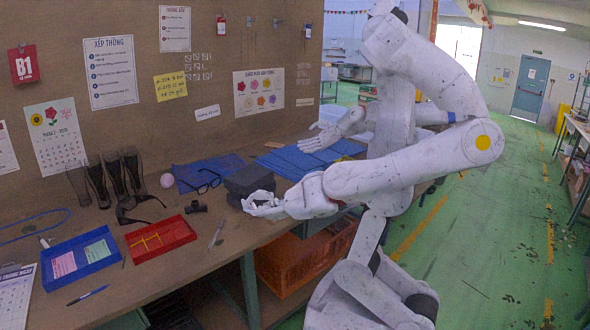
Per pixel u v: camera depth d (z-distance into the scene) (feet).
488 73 24.141
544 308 3.945
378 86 2.285
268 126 5.252
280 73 5.007
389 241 6.447
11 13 1.786
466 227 6.861
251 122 4.925
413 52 1.422
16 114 2.203
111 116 3.142
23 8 1.870
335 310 3.326
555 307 3.885
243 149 4.829
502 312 4.118
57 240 2.226
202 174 3.856
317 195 1.905
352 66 34.376
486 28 22.716
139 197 2.982
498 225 6.851
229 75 4.265
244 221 2.864
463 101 1.355
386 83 2.223
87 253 2.125
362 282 3.048
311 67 5.532
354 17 34.451
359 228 2.932
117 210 2.589
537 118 21.339
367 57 1.587
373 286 2.998
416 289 3.290
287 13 4.611
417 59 1.421
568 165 8.727
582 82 16.853
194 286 4.223
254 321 3.268
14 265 1.715
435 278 5.212
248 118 4.846
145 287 1.914
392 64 1.523
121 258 2.146
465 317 4.180
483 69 24.425
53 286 1.646
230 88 4.366
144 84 3.337
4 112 2.082
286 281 4.434
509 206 7.798
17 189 2.404
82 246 2.207
